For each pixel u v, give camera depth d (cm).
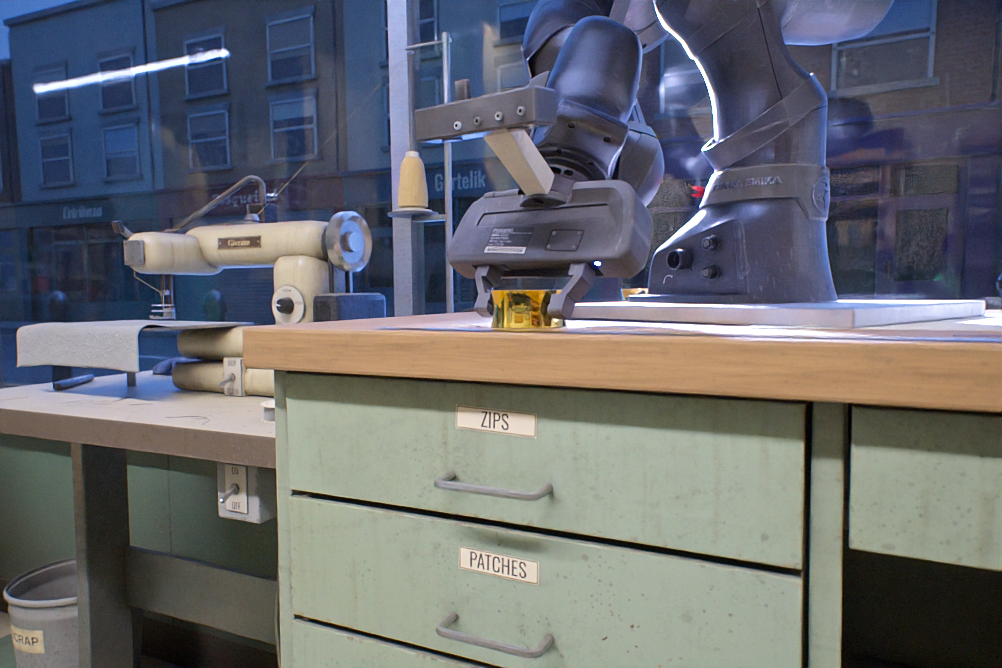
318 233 114.9
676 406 51.0
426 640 62.3
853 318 54.5
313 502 67.1
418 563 62.2
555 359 52.6
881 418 45.3
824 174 71.4
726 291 72.7
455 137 57.5
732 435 49.4
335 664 67.2
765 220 70.5
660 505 52.0
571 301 59.7
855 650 102.9
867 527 46.1
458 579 60.4
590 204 60.7
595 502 54.3
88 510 135.5
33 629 147.2
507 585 58.3
